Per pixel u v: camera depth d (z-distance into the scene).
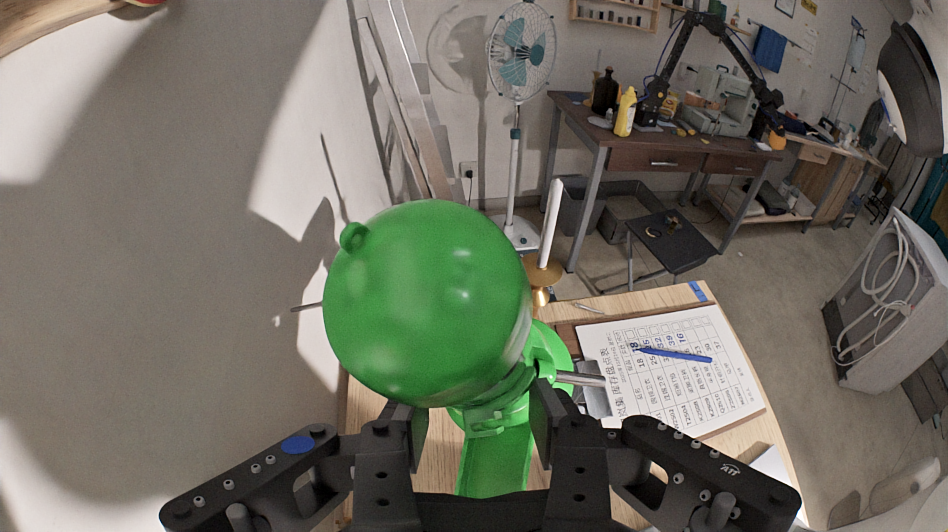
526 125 1.613
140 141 0.124
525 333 0.065
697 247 1.046
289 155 0.344
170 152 0.152
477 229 0.062
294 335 0.326
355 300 0.057
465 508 0.055
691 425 0.336
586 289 1.523
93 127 0.087
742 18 1.056
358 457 0.065
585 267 1.624
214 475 0.152
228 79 0.209
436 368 0.053
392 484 0.056
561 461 0.060
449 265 0.056
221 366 0.194
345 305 0.059
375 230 0.064
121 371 0.103
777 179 1.913
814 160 1.219
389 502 0.051
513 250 0.064
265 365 0.257
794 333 1.172
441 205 0.067
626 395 0.384
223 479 0.053
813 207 1.556
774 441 0.286
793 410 0.892
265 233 0.285
